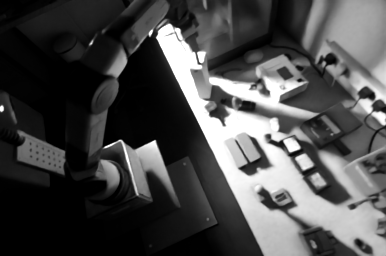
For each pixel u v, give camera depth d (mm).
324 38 901
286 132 887
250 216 781
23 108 1685
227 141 903
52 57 2558
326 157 813
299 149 824
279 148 865
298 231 731
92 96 458
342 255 679
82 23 2379
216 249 1434
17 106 1633
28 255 1683
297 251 708
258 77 1031
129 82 2124
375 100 732
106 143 1985
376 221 698
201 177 1663
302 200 768
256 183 810
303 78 907
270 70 959
